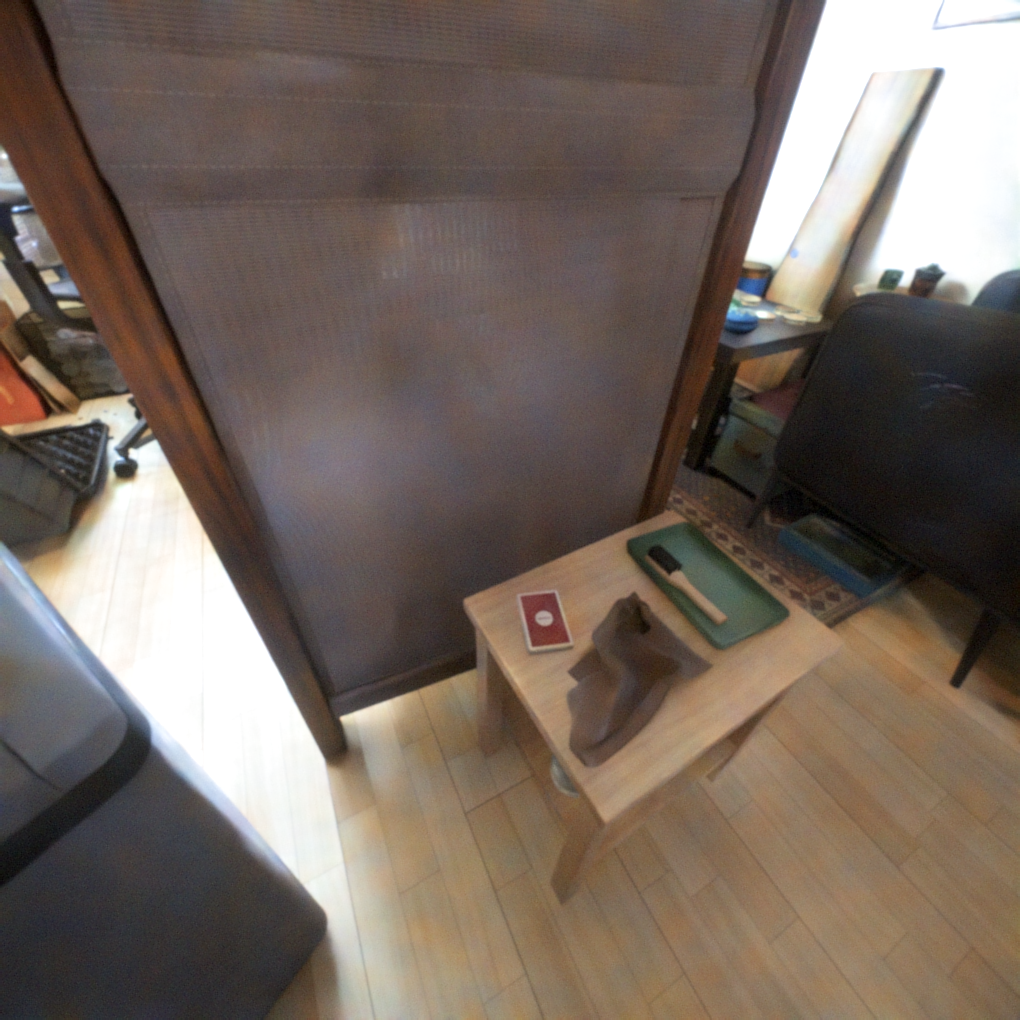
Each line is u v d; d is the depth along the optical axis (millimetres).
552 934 687
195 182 341
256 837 577
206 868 400
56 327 1760
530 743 758
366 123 357
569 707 505
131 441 1504
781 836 791
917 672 1043
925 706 980
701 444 1567
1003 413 808
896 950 683
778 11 432
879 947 685
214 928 442
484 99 378
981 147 1489
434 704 958
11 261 1142
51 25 280
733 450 1494
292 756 873
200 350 411
